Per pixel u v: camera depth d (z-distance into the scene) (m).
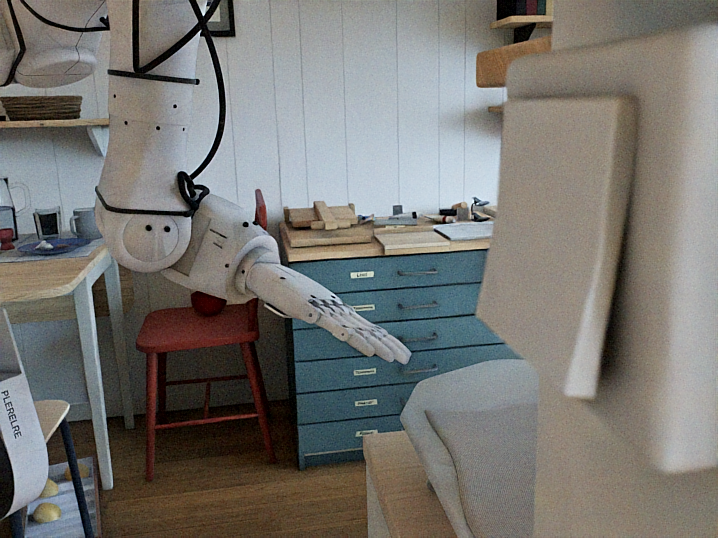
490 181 2.579
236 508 1.926
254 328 2.083
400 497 0.689
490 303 0.134
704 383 0.093
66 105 2.117
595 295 0.099
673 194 0.088
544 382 0.188
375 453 0.777
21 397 0.708
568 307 0.104
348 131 2.440
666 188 0.088
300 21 2.325
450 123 2.499
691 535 0.127
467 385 0.739
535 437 0.620
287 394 2.626
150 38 0.603
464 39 2.437
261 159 2.409
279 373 2.609
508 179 0.130
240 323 2.159
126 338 2.473
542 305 0.112
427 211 2.562
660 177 0.089
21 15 0.719
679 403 0.093
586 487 0.167
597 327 0.100
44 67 0.748
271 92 2.362
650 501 0.139
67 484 2.036
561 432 0.179
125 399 2.397
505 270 0.129
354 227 2.180
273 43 2.326
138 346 2.002
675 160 0.087
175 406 2.558
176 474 2.114
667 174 0.088
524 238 0.123
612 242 0.097
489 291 0.135
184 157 0.665
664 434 0.095
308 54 2.354
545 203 0.114
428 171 2.527
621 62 0.097
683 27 0.087
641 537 0.144
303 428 2.061
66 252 1.931
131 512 1.923
